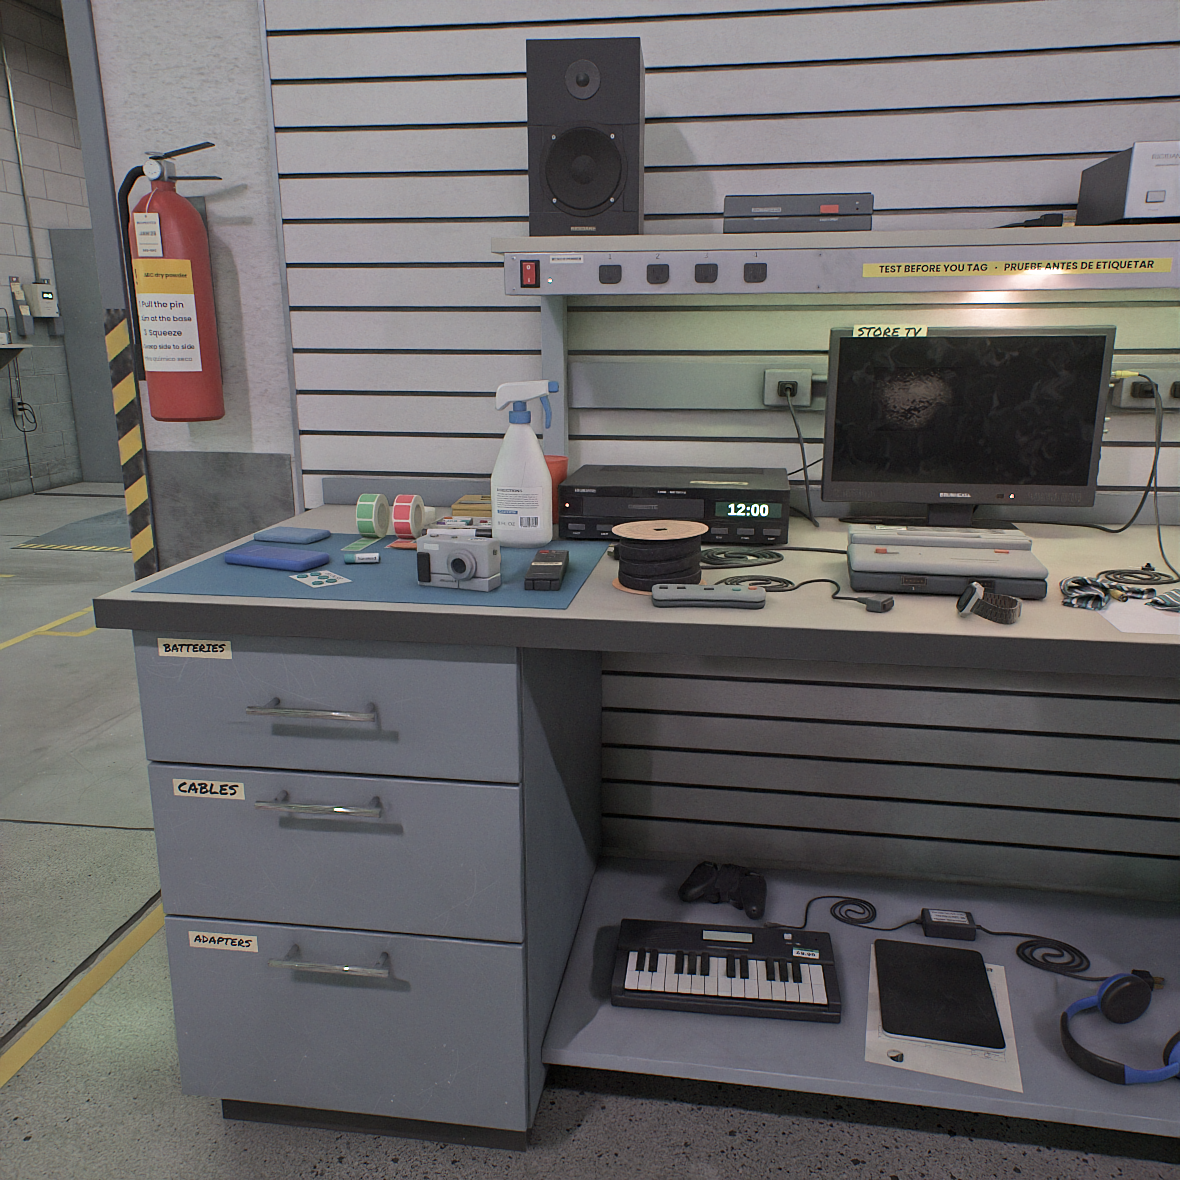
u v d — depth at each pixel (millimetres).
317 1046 1470
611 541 1647
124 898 2229
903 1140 1573
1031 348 1592
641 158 1601
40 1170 1529
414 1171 1515
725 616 1225
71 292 7623
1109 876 1961
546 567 1380
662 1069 1499
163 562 2116
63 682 3559
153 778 1402
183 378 1857
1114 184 1475
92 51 1876
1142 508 1764
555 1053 1520
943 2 1661
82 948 2055
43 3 7449
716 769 2028
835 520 1819
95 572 5117
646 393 1841
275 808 1334
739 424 1857
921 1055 1510
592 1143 1564
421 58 1787
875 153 1716
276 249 1925
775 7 1686
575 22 1748
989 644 1153
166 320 1828
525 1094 1440
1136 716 1879
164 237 1796
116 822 2565
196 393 1873
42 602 4572
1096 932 1815
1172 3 1606
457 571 1326
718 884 1876
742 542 1599
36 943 2074
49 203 7542
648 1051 1515
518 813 1332
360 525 1631
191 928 1453
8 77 7092
